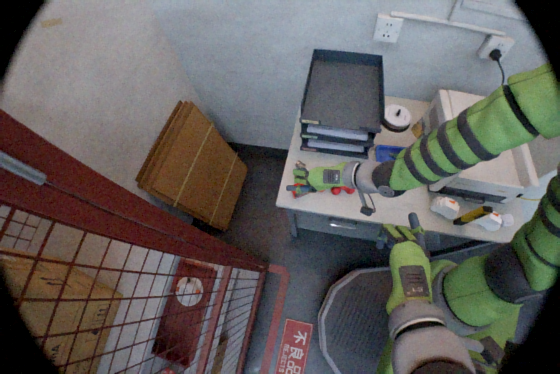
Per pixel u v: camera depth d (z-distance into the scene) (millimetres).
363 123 686
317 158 839
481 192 642
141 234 286
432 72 796
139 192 946
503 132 217
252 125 1433
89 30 578
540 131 185
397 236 306
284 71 987
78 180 187
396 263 273
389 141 840
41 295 242
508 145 223
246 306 1199
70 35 526
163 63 942
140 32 775
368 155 822
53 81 515
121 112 781
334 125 693
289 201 776
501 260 345
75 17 523
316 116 716
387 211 723
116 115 761
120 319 383
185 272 851
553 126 173
